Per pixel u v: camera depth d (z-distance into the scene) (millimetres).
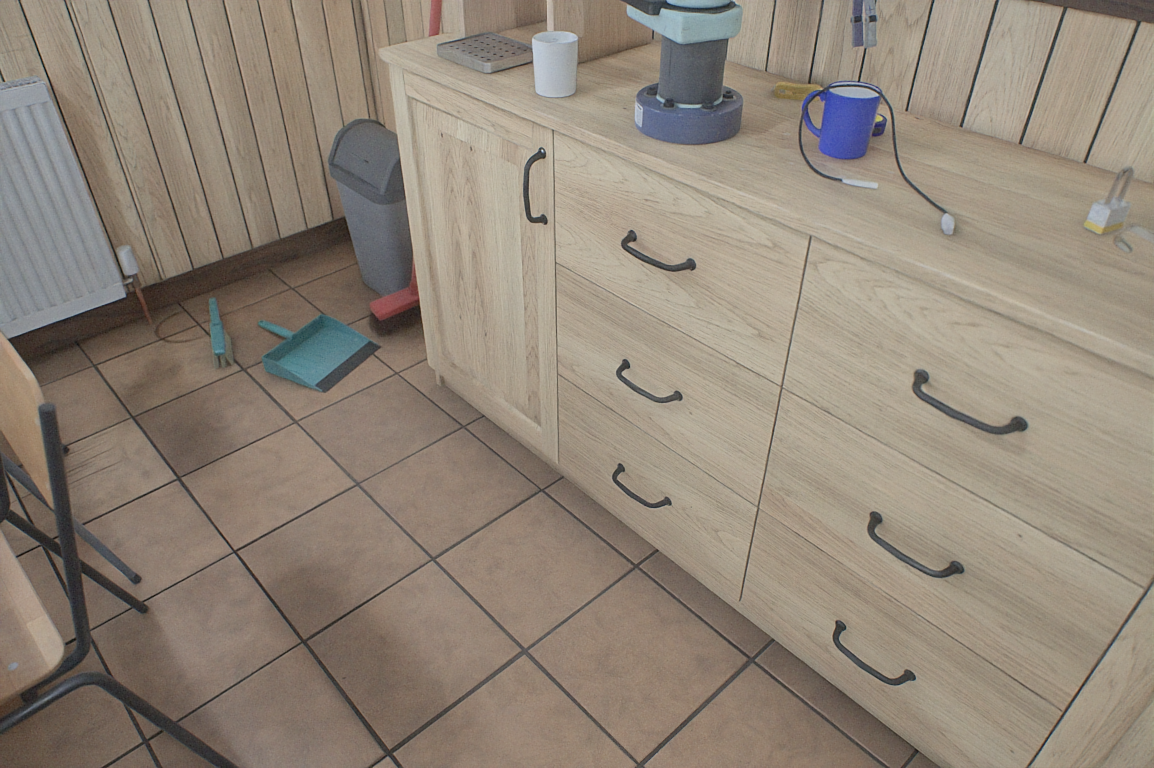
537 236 1569
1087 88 1178
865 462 1194
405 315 2428
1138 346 847
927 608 1222
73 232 2182
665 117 1260
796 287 1154
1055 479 982
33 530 1359
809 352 1186
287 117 2542
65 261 2206
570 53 1407
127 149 2272
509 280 1712
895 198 1124
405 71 1672
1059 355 915
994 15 1231
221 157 2460
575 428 1761
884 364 1098
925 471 1121
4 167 2008
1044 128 1243
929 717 1317
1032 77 1227
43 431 910
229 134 2445
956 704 1260
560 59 1404
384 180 2259
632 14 1296
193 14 2229
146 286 2479
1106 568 980
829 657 1443
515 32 1779
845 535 1287
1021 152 1250
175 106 2306
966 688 1230
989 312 956
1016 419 982
